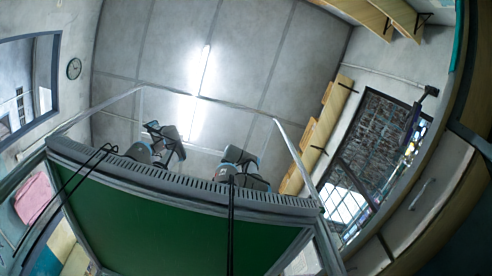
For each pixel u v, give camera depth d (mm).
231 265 265
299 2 1767
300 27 1902
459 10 161
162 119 2353
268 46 2005
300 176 2253
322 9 1781
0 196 178
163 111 2306
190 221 554
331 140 1979
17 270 517
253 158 904
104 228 599
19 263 607
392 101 1209
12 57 1186
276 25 1897
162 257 670
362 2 1064
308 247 1764
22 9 485
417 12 746
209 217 545
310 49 2014
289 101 2294
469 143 217
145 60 2013
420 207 327
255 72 2135
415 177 365
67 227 1843
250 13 1835
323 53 2031
